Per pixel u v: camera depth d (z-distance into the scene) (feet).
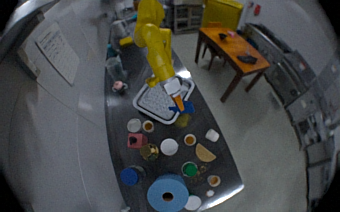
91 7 2.141
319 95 2.397
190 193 1.608
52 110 0.803
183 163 1.911
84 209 0.571
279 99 5.587
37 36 0.466
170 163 1.922
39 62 0.602
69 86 1.233
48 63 0.773
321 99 2.262
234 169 1.750
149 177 1.795
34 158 0.350
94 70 2.266
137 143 1.719
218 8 5.166
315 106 2.333
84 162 1.073
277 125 4.732
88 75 1.926
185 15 7.729
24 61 0.318
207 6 5.462
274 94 5.808
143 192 1.640
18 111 0.293
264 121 4.967
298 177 2.549
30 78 0.476
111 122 2.286
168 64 1.216
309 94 2.750
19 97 0.318
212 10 5.538
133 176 1.404
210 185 1.653
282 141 4.195
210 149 2.005
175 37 8.962
